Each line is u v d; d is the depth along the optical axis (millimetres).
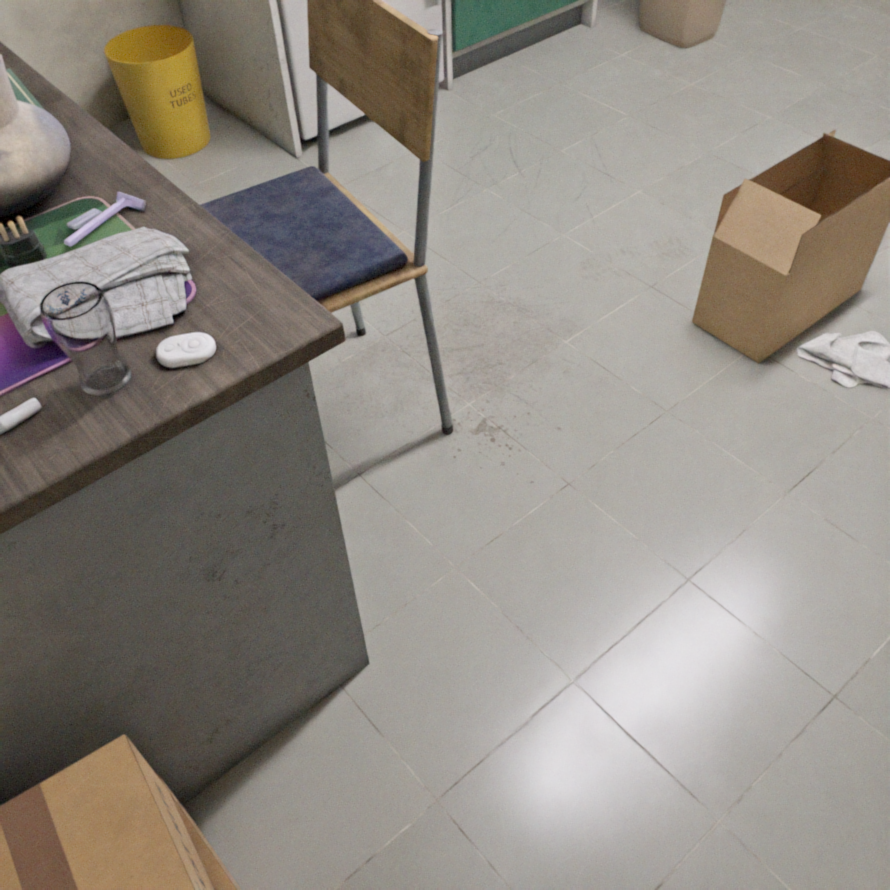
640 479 1708
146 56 2555
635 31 3053
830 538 1600
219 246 1002
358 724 1393
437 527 1648
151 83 2390
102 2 2511
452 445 1785
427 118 1268
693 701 1399
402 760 1352
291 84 2433
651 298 2076
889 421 1787
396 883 1234
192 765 1265
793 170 1891
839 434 1768
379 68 1332
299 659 1295
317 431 1011
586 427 1806
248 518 1020
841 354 1898
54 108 1241
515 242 2246
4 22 2375
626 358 1940
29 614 874
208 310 925
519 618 1511
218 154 2593
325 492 1092
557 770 1333
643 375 1902
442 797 1312
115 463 808
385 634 1500
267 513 1038
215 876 1025
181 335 882
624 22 3105
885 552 1575
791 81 2770
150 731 1141
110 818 898
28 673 923
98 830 890
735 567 1565
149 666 1058
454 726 1385
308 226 1510
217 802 1319
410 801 1310
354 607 1315
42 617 889
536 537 1624
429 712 1403
